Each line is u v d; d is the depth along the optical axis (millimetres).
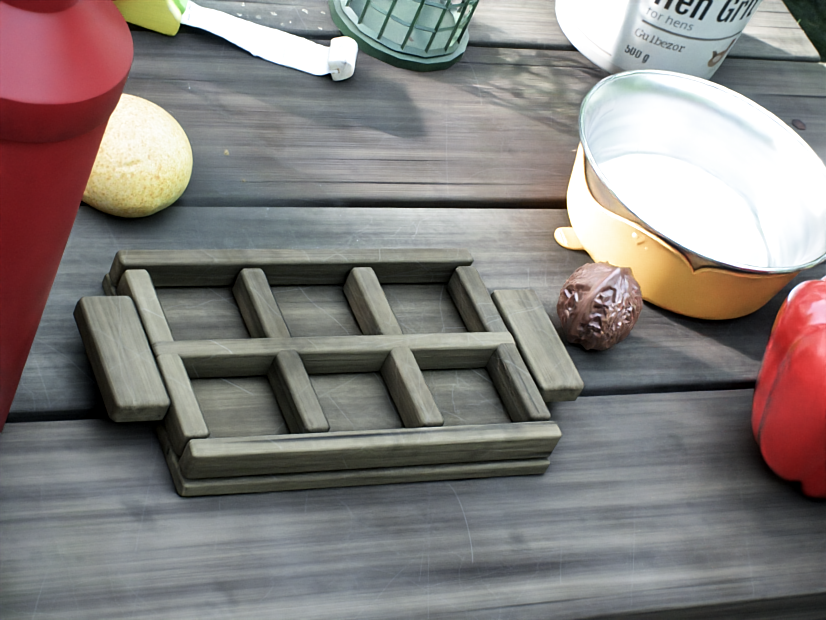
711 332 1023
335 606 821
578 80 1135
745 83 1191
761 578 916
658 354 998
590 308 955
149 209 924
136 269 884
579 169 1022
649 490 930
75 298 889
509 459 901
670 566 901
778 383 927
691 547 914
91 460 830
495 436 884
